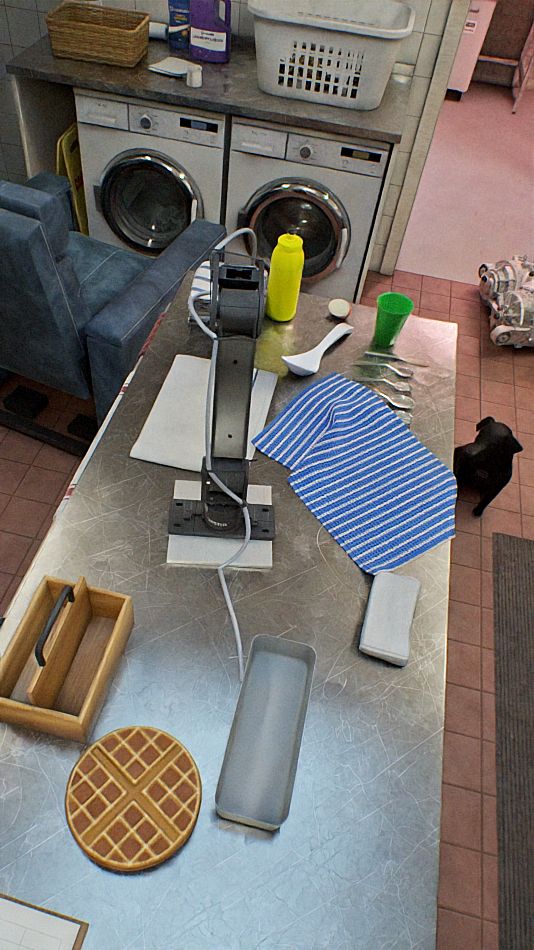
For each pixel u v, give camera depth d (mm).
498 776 1827
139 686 985
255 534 1155
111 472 1245
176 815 841
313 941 800
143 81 2458
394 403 1426
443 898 1630
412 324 1618
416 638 1072
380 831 884
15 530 2224
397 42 2254
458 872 1669
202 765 920
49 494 2332
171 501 1187
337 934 806
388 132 2336
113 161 2656
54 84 2808
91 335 1948
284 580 1122
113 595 984
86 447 2412
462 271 3476
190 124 2499
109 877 826
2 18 2915
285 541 1174
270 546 1154
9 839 844
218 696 985
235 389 1030
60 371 2045
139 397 1380
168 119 2505
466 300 3307
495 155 4433
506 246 3677
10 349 2066
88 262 2385
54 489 2347
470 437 2680
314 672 1021
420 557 1175
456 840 1716
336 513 1220
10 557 2156
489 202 3996
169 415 1345
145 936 790
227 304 962
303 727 915
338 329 1540
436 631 1083
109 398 2113
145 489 1225
